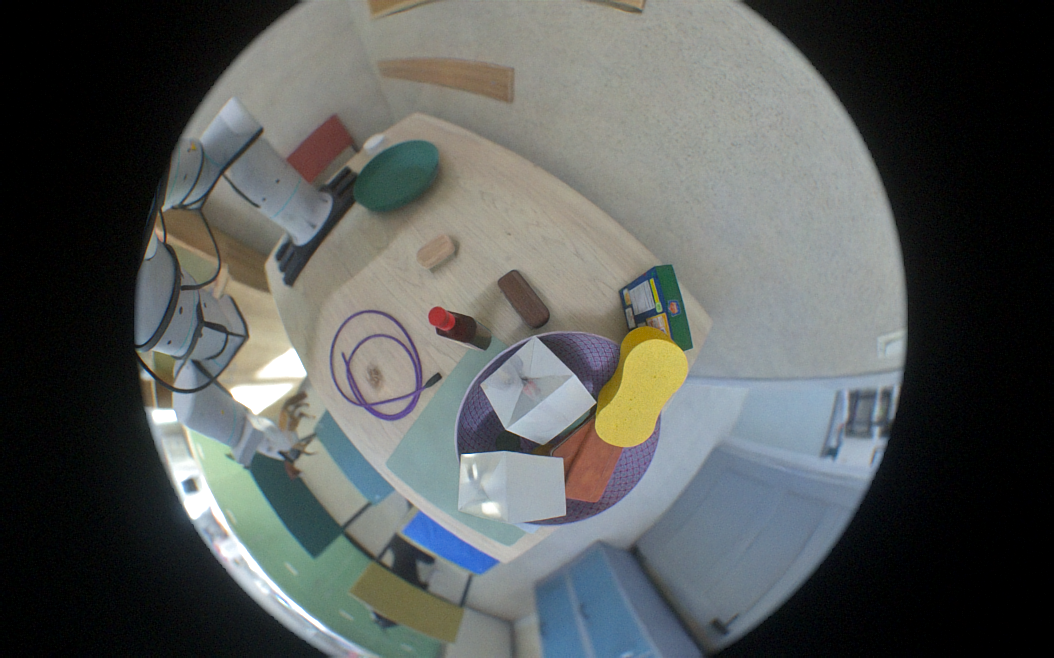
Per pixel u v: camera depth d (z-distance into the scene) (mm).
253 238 474
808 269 154
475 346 307
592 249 427
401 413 357
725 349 486
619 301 411
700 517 701
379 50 280
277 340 649
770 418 779
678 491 989
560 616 457
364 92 468
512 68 267
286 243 383
